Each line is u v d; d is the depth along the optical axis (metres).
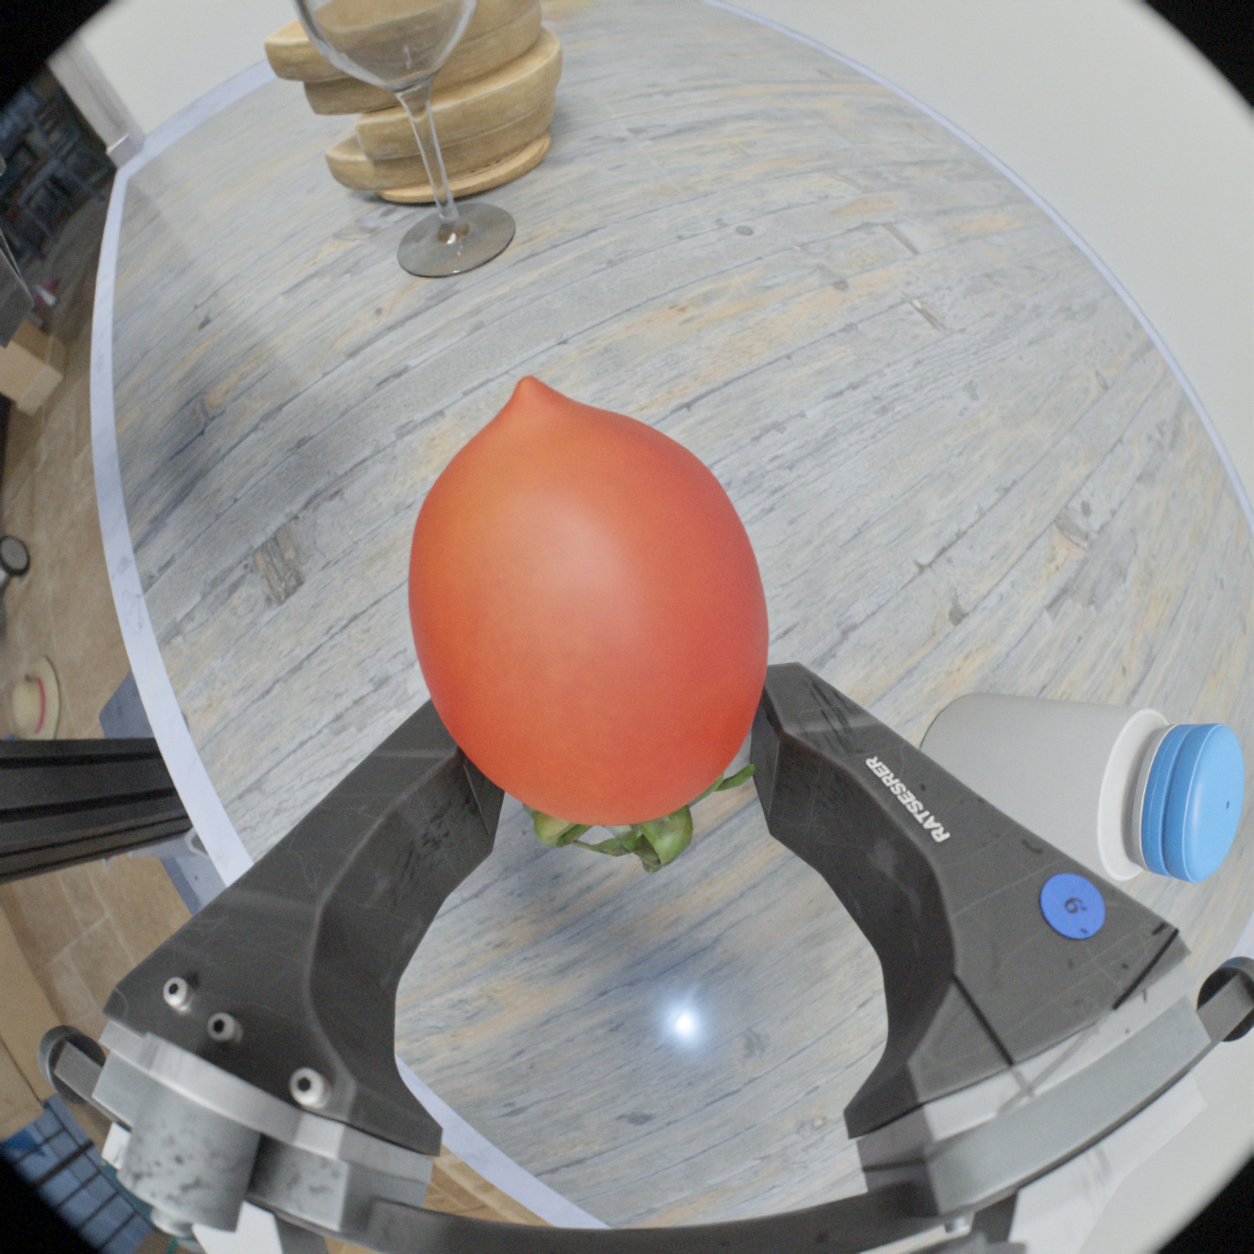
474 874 0.154
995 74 0.167
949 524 0.178
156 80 0.167
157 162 0.213
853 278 0.194
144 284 0.185
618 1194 0.133
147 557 0.163
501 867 0.155
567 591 0.054
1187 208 0.120
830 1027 0.150
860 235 0.200
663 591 0.056
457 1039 0.144
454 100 0.134
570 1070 0.144
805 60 0.243
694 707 0.061
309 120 0.211
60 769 0.163
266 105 0.221
